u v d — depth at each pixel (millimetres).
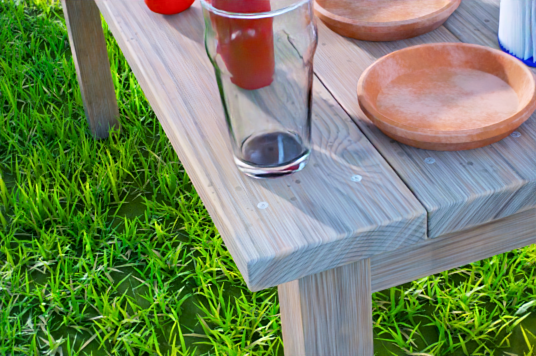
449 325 1746
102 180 2099
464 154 866
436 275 1865
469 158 861
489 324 1741
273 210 827
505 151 865
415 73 963
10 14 2784
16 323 1855
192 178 906
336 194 837
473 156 863
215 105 958
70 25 2141
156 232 2001
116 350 1777
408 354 1716
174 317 1828
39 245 1972
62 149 2201
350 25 1014
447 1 1061
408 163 863
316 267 804
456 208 820
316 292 895
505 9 969
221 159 889
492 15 1051
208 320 1821
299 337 933
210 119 940
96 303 1856
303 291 889
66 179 2112
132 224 2026
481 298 1809
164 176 2124
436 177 844
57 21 2740
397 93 938
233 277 1894
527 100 885
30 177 2210
